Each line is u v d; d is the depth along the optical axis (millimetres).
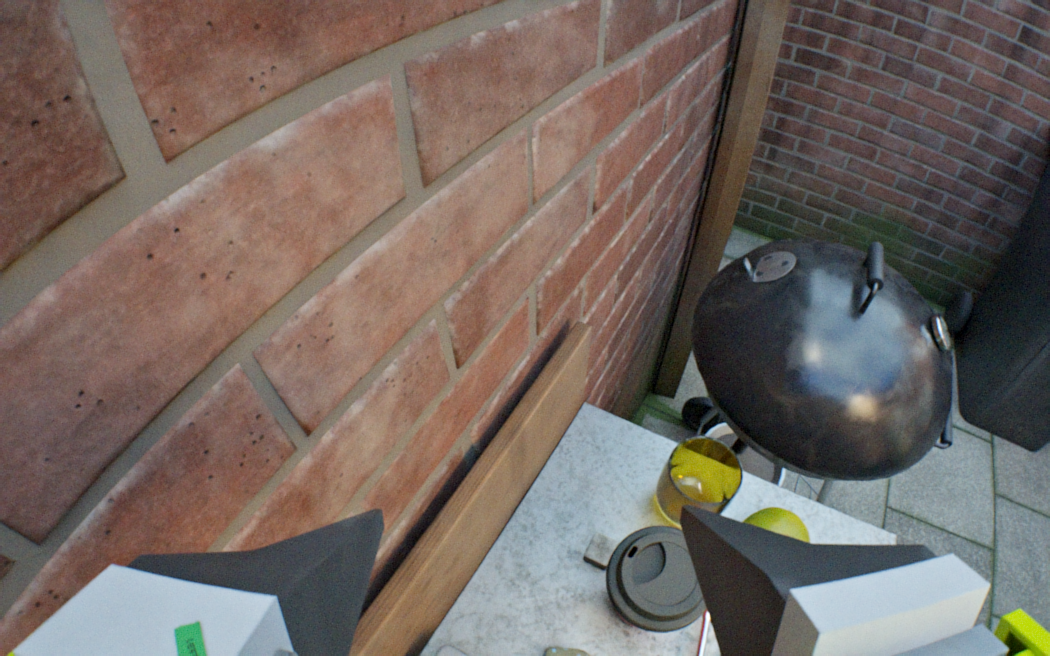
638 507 519
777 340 660
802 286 686
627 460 558
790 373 635
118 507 139
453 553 391
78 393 116
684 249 1184
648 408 1574
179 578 72
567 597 454
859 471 613
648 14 411
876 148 1667
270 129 152
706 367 749
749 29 768
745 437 734
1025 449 1369
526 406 445
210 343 159
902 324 627
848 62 1519
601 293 630
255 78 137
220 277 154
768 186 2044
